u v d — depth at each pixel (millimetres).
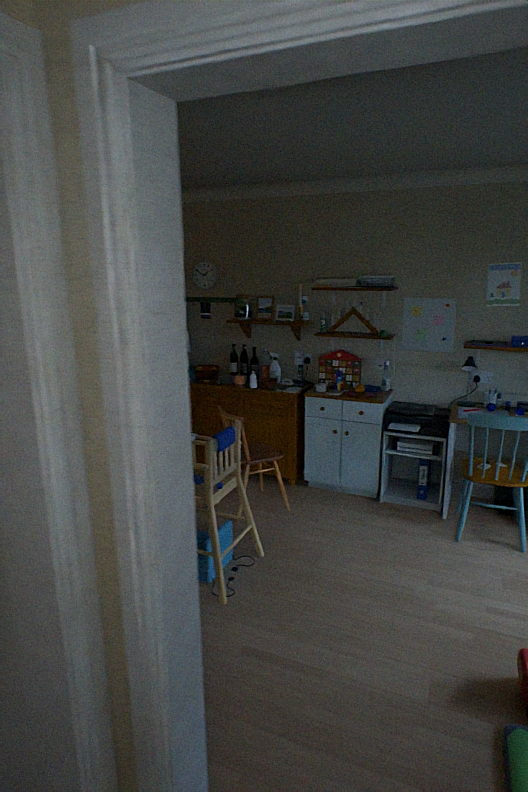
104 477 867
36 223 733
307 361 4300
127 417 797
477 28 547
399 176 3669
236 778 1834
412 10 526
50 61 724
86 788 971
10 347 774
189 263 4575
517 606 2728
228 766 1877
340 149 2831
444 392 3936
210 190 4280
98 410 838
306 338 4290
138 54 651
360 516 3707
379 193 3797
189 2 607
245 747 1950
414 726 2031
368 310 3942
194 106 2026
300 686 2228
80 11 687
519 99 1979
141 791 996
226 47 611
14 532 872
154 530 849
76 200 760
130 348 767
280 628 2582
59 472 818
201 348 4727
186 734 1007
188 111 2092
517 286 3569
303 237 4103
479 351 3763
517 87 1840
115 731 1015
